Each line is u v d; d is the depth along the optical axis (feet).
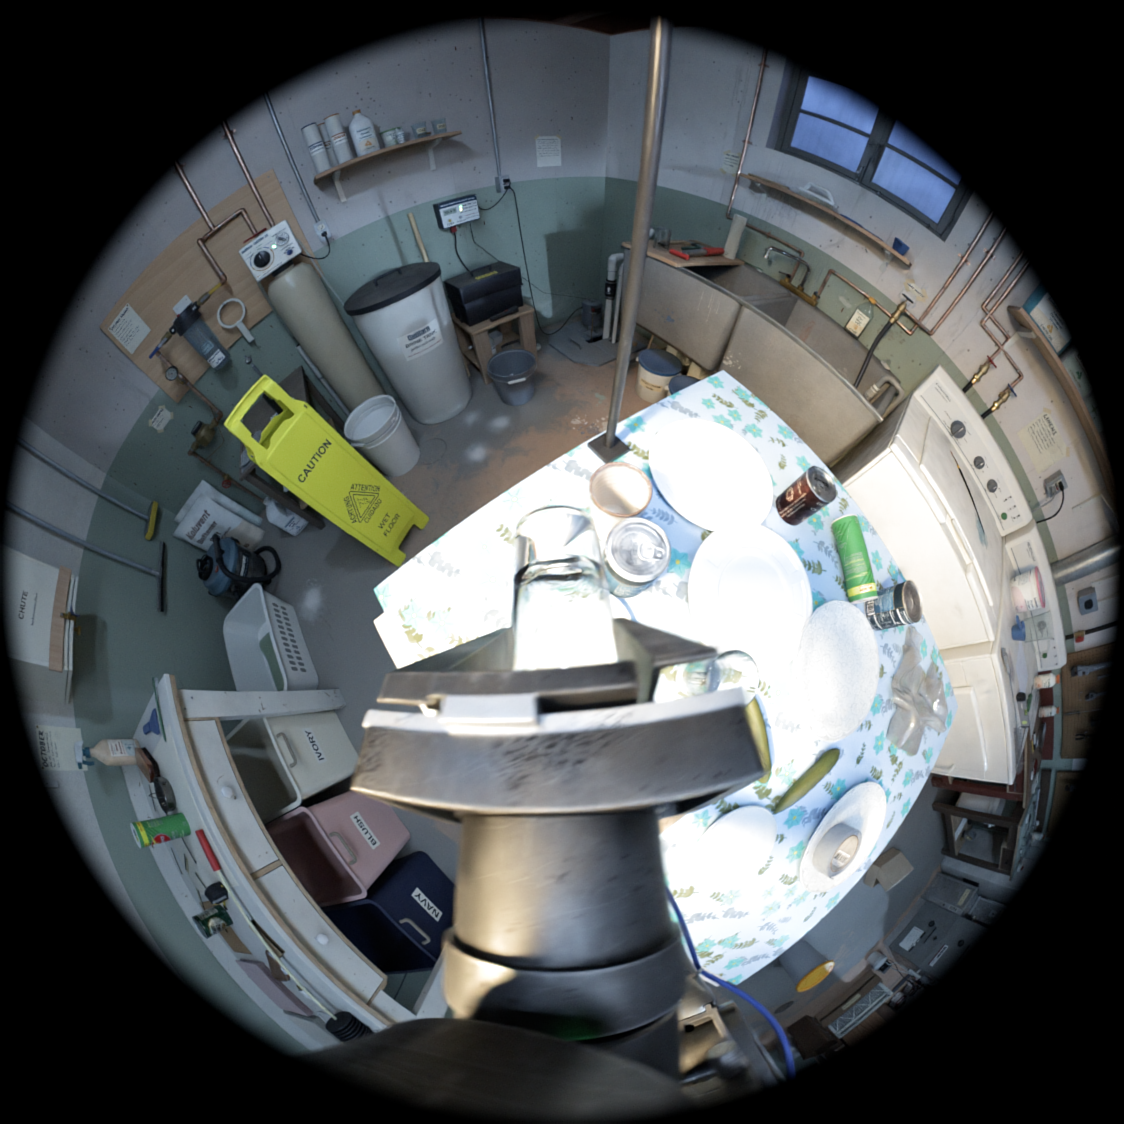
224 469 3.509
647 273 2.876
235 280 1.427
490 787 0.177
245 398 1.605
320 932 0.848
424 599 1.611
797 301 2.499
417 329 3.287
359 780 0.176
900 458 1.447
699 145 1.390
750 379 2.950
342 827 2.257
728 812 1.214
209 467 3.194
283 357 3.050
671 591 1.594
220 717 1.606
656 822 0.191
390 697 0.239
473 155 1.798
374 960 1.360
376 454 4.167
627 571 1.258
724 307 2.480
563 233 3.956
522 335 4.884
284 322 2.272
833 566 1.604
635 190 2.851
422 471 4.896
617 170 2.601
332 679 3.883
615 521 1.350
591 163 2.506
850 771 1.187
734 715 0.195
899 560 1.868
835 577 1.581
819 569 1.602
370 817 2.789
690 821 1.217
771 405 2.941
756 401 2.028
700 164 1.719
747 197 1.812
